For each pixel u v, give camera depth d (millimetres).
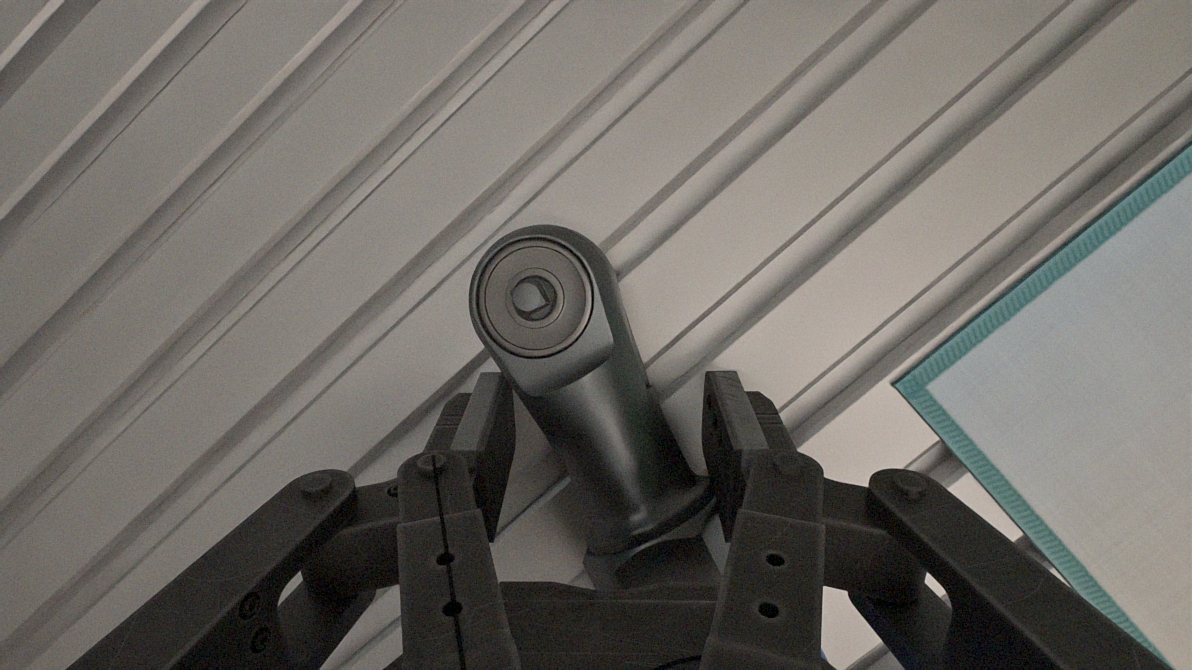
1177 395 151
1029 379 155
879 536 104
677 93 164
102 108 182
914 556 97
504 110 169
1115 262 152
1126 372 152
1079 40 154
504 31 173
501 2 168
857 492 113
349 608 111
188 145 179
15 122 184
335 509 104
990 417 156
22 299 187
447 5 169
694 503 135
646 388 146
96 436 196
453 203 171
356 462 178
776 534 88
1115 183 155
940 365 157
